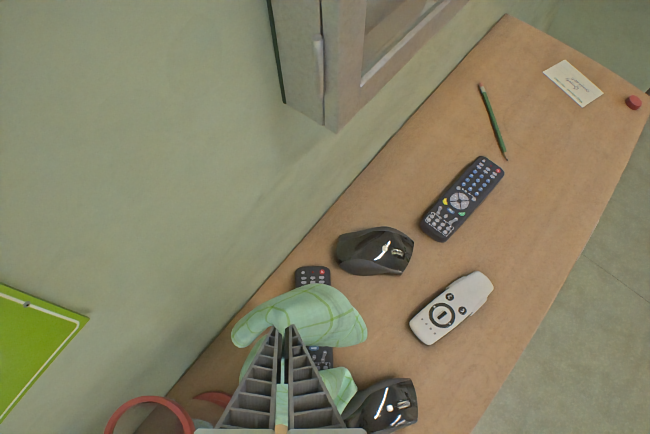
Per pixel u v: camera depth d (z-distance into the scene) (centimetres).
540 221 58.4
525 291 55.0
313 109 30.2
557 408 123.3
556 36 149.7
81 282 26.2
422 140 63.8
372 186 61.4
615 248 140.2
